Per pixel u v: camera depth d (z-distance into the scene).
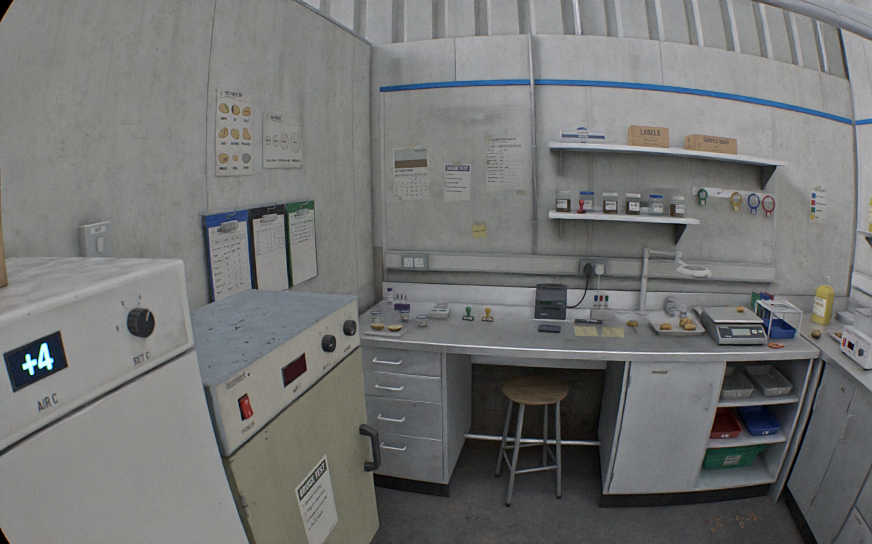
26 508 0.218
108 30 0.785
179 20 1.037
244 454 0.673
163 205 1.119
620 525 1.888
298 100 1.792
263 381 0.741
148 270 0.423
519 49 2.294
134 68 0.917
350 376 1.100
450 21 2.398
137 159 0.996
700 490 1.873
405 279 2.704
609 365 2.368
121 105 0.902
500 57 2.328
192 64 1.144
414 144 2.533
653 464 1.887
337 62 2.094
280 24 1.569
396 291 2.696
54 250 0.747
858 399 1.203
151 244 1.082
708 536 1.658
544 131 2.356
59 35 0.632
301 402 0.868
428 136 2.506
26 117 0.605
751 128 2.052
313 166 1.974
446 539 1.906
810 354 1.578
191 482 0.468
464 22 2.382
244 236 1.486
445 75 2.418
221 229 1.353
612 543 1.769
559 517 2.016
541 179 2.413
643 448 1.884
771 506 1.719
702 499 1.914
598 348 1.861
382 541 1.885
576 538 1.844
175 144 1.137
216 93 1.284
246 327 0.875
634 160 2.271
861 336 1.321
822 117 1.888
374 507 1.246
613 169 2.309
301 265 1.879
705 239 2.253
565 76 2.270
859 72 1.617
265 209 1.602
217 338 0.804
